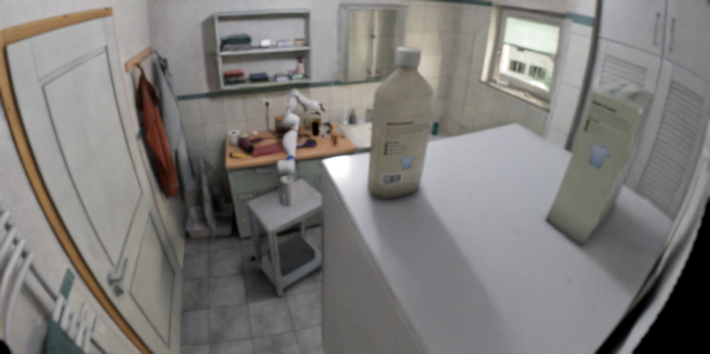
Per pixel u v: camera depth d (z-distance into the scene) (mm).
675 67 628
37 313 443
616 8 906
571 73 1171
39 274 477
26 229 551
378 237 402
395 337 314
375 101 444
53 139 770
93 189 1010
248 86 2326
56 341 391
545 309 249
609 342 253
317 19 2516
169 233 2026
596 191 310
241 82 2342
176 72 2318
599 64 1046
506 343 223
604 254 294
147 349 1050
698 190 221
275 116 2655
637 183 837
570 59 1168
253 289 2029
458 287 310
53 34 798
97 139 1118
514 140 663
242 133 2661
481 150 626
